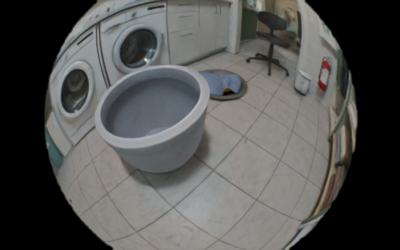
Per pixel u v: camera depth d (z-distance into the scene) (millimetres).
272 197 573
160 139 377
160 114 887
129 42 1126
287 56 2187
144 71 673
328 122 934
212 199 604
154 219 504
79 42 382
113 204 512
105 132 386
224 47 1887
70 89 741
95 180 591
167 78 748
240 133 885
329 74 773
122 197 563
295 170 665
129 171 688
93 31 449
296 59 2199
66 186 374
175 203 584
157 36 926
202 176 694
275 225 429
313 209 376
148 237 406
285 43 1156
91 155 718
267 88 1249
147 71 679
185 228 484
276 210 507
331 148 706
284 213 474
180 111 855
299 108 1065
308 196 494
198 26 1230
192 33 1197
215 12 1242
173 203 584
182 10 955
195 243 413
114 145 355
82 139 804
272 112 1019
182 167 730
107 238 236
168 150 425
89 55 567
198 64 1551
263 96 1156
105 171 658
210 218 528
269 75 1418
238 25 1505
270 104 1085
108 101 552
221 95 1103
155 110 868
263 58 1545
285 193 571
